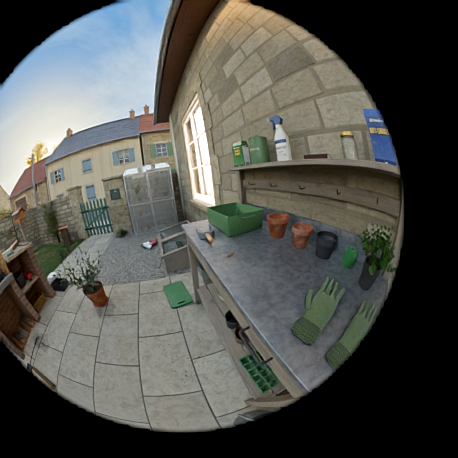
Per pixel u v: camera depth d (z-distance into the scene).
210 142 1.474
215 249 0.639
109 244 3.095
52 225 3.205
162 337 0.864
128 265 2.131
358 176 0.196
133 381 0.383
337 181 0.319
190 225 1.034
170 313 1.150
